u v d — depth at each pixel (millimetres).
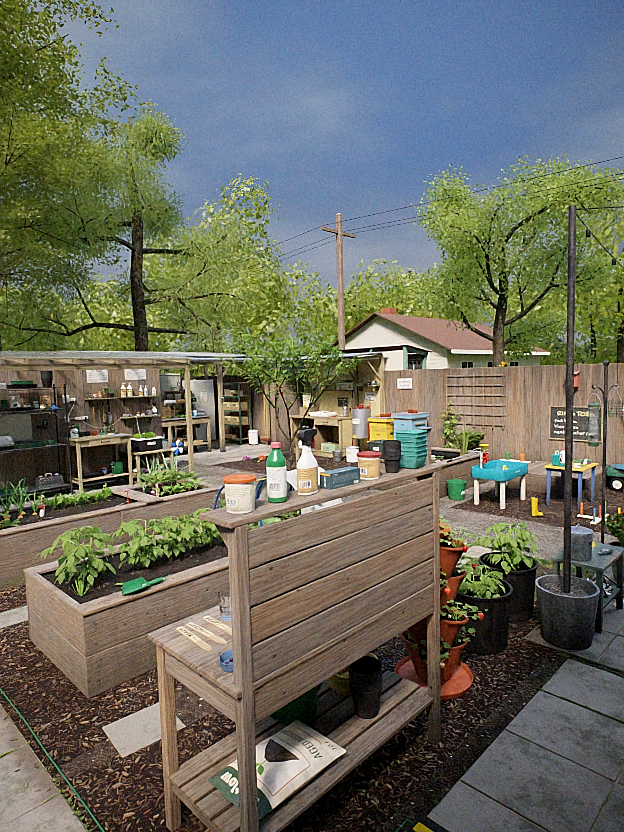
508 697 2848
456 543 2947
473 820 2075
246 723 1651
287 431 12121
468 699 2840
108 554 3878
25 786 2307
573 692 2874
